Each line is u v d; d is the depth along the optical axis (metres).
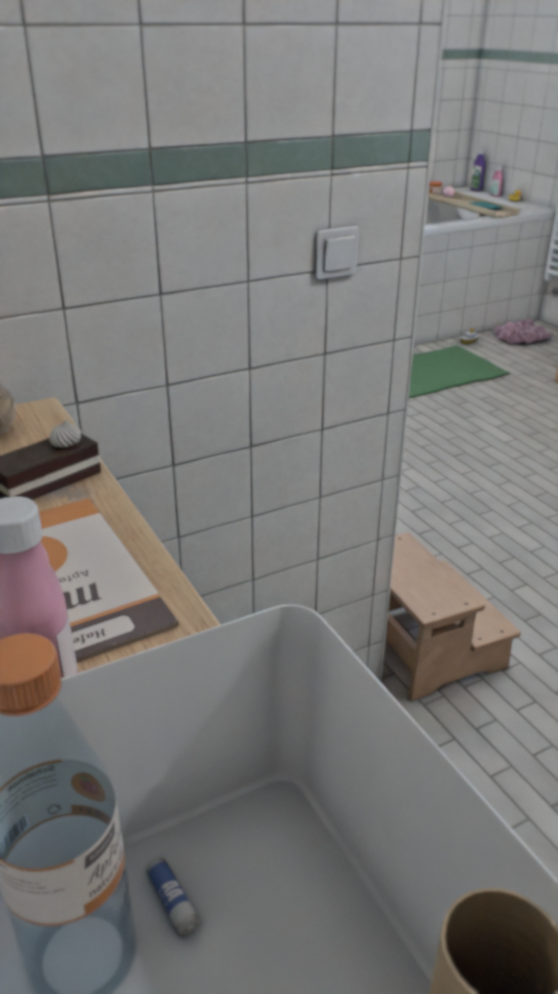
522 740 1.868
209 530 1.520
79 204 1.133
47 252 1.142
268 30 1.146
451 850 0.427
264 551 1.612
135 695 0.494
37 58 1.026
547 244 4.189
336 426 1.553
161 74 1.105
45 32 1.017
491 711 1.945
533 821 1.682
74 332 1.216
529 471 2.962
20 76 1.026
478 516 2.696
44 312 1.182
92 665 0.689
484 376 3.704
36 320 1.180
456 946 0.300
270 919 0.493
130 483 1.387
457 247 3.916
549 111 4.019
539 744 1.859
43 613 0.524
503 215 3.968
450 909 0.280
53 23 1.017
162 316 1.274
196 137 1.168
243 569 1.608
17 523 0.505
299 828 0.548
